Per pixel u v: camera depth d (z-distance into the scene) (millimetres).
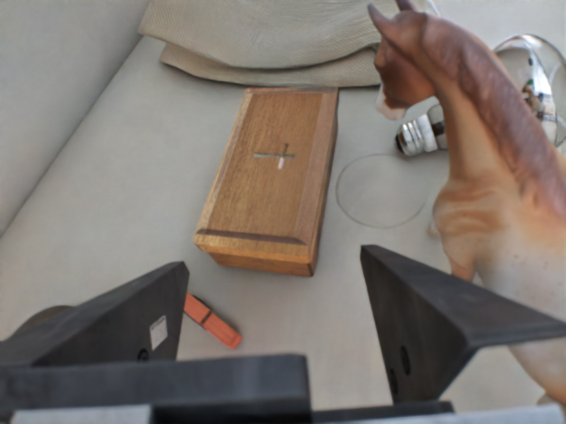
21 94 309
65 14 336
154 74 388
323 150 228
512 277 108
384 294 119
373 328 211
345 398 195
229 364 57
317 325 218
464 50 101
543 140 97
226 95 346
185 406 54
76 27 349
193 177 300
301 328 219
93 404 54
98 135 353
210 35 326
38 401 55
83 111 374
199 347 225
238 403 54
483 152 109
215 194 225
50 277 276
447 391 187
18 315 263
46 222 306
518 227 104
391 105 149
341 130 295
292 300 229
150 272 140
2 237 308
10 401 56
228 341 208
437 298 79
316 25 351
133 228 284
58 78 340
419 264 112
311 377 204
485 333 61
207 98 349
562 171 99
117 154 333
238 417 60
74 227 297
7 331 258
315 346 212
